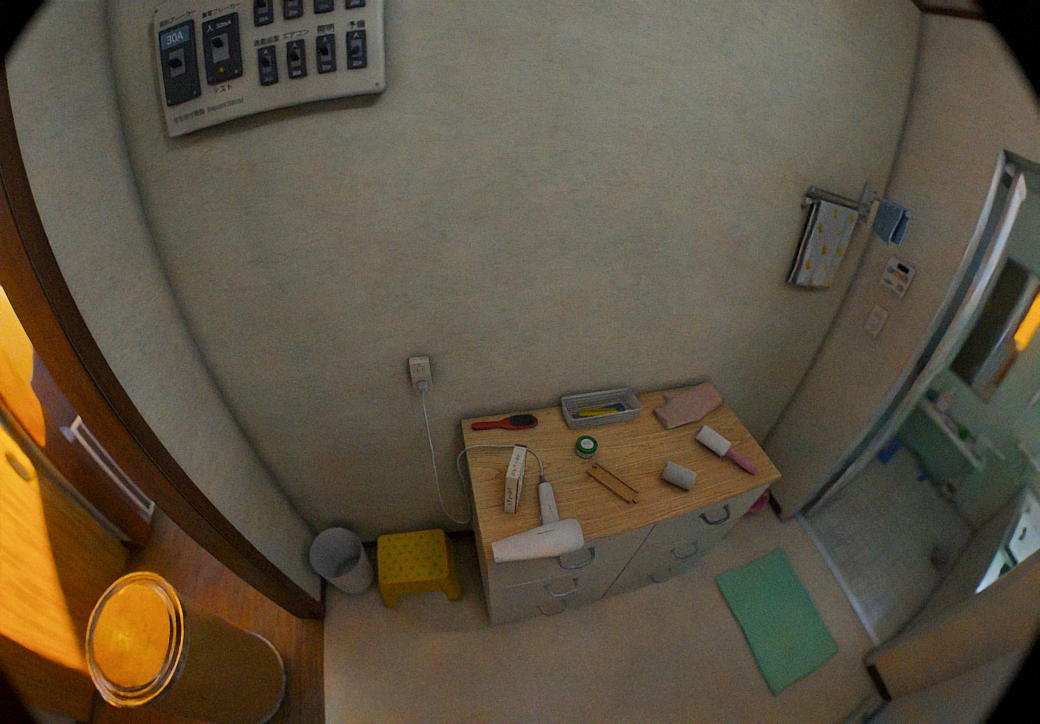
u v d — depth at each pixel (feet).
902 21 1.485
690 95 2.103
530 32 1.728
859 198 2.876
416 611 4.280
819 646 3.384
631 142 2.294
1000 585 1.408
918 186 2.403
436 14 1.565
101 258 1.385
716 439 3.192
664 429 3.549
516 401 3.652
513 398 3.618
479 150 2.170
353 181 2.112
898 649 2.487
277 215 2.104
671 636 3.961
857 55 1.828
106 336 1.461
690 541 3.563
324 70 1.506
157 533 4.459
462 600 4.453
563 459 3.258
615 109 2.126
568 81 1.966
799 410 4.871
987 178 1.527
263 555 2.996
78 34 0.680
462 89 1.899
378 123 1.922
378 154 2.045
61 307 1.079
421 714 3.197
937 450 5.312
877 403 3.460
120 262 1.564
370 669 3.578
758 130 2.318
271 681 2.966
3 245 0.714
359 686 3.378
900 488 5.337
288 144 1.846
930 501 4.900
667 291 3.191
